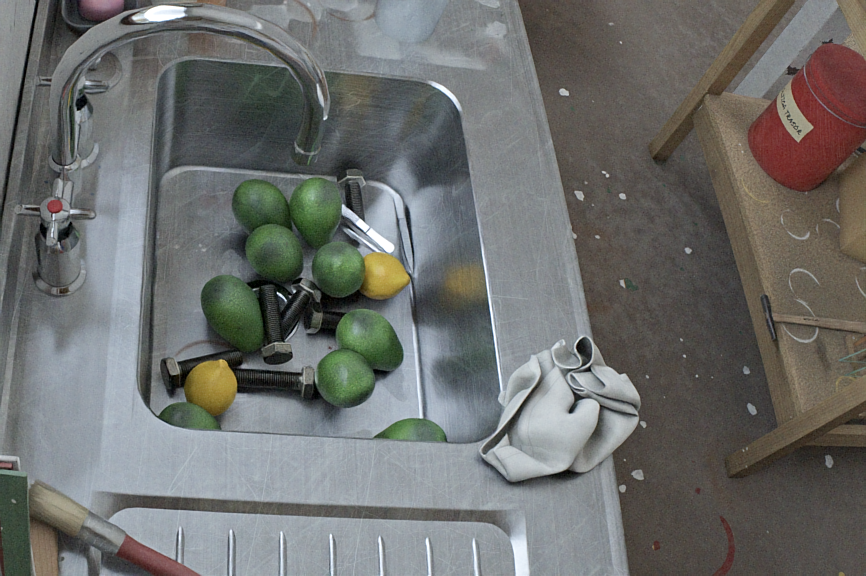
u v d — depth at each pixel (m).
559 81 2.293
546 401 0.810
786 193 1.841
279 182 1.188
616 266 2.033
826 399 1.515
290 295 1.109
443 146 1.066
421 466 0.817
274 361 1.039
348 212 1.140
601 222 2.088
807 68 1.695
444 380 1.004
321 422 1.038
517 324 0.894
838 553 1.739
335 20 1.070
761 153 1.857
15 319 0.854
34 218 0.907
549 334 0.892
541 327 0.895
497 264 0.926
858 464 1.842
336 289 1.047
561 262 0.934
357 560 0.780
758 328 1.754
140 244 0.902
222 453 0.809
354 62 1.040
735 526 1.755
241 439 0.817
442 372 1.012
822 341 1.667
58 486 0.784
